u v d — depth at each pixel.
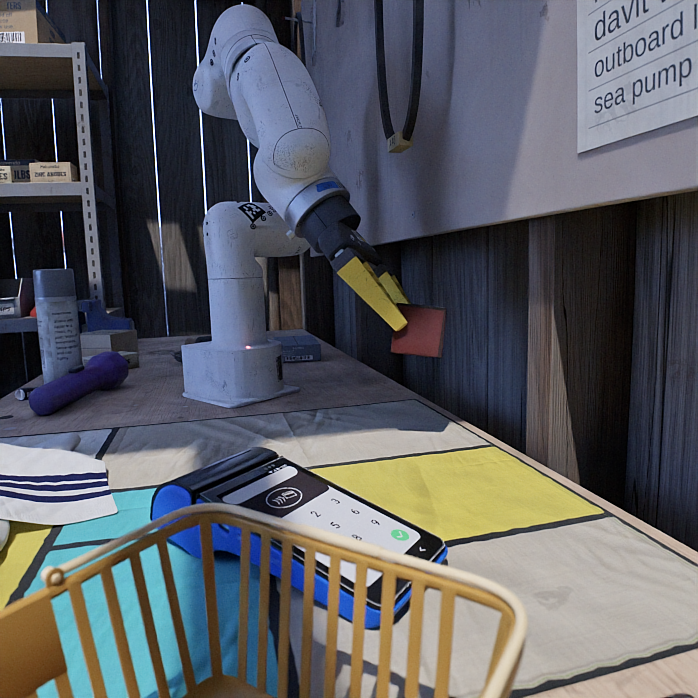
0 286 1.881
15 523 0.382
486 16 0.489
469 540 0.343
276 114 0.529
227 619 0.270
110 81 1.985
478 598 0.157
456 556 0.324
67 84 1.889
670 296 0.436
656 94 0.309
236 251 0.729
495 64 0.481
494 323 0.722
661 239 0.441
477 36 0.508
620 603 0.270
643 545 0.326
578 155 0.383
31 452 0.469
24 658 0.154
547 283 0.458
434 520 0.373
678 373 0.433
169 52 2.105
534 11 0.418
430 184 0.642
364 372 0.935
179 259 2.220
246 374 0.733
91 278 1.677
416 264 0.979
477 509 0.388
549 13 0.400
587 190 0.377
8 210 1.948
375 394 0.766
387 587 0.174
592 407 0.478
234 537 0.304
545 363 0.469
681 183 0.299
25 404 0.767
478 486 0.429
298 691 0.220
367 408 0.686
